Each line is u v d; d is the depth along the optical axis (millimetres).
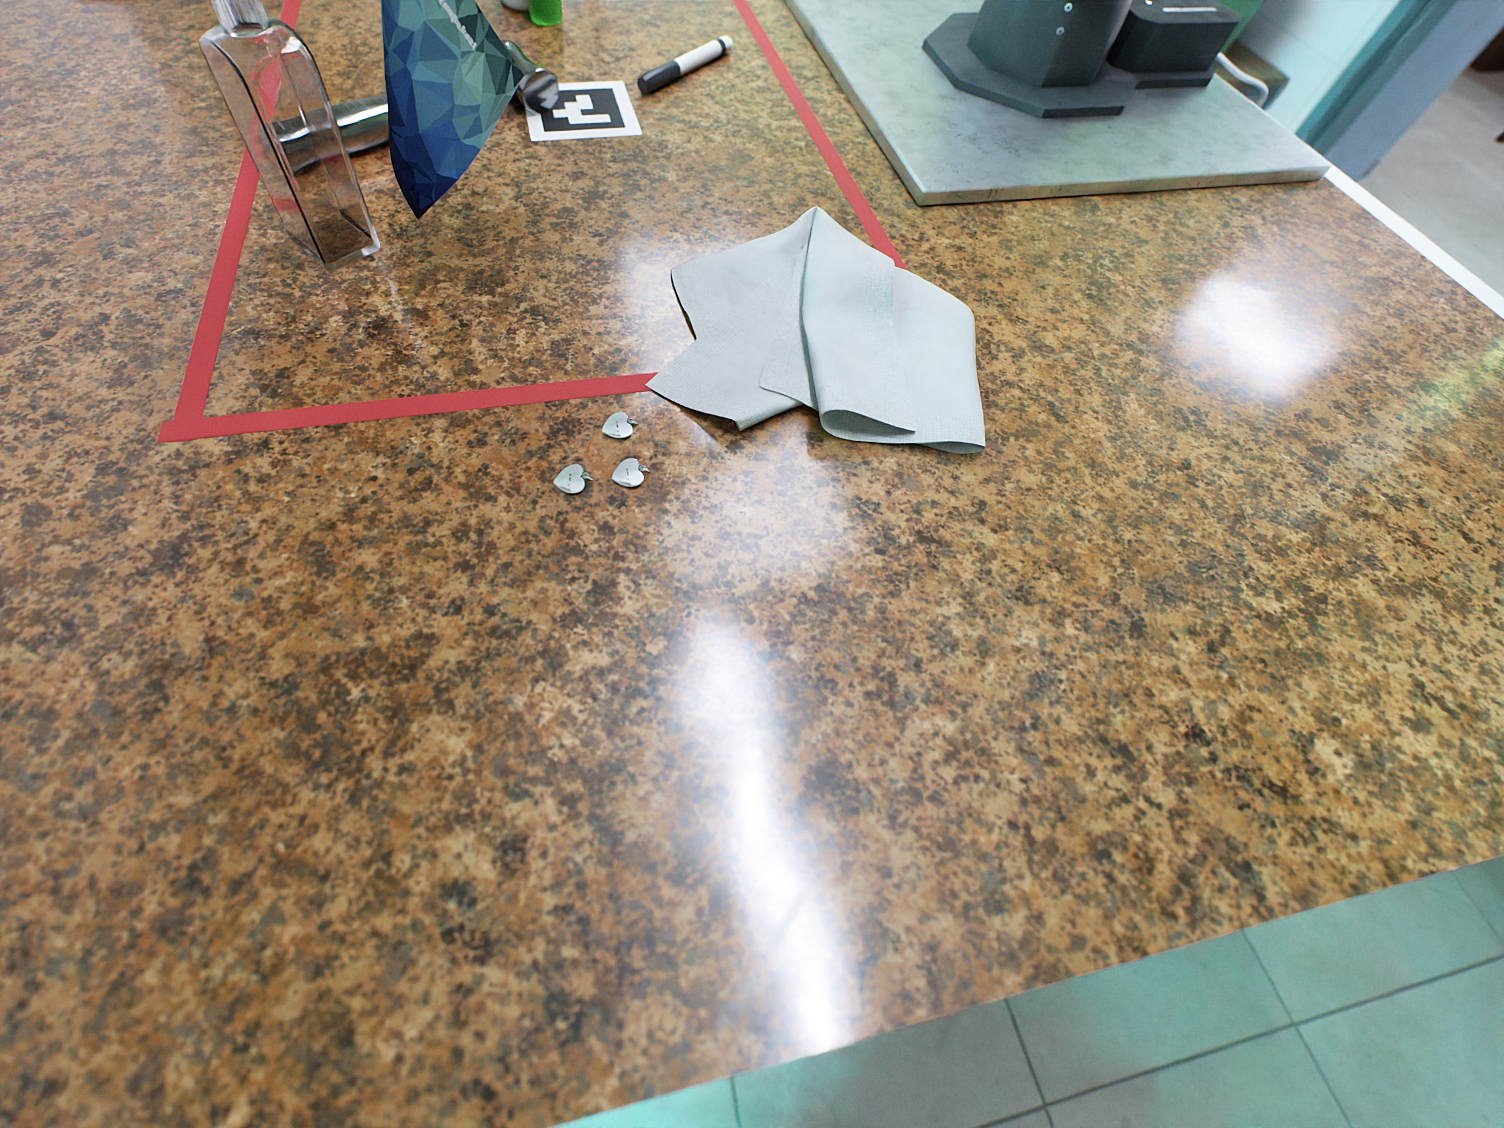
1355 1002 1009
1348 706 344
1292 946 1043
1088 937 279
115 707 304
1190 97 688
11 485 363
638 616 345
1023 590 369
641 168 574
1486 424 468
